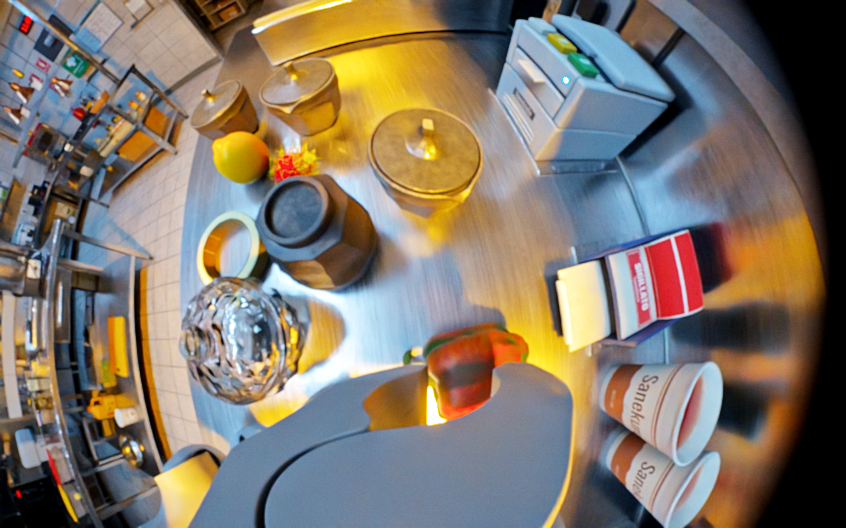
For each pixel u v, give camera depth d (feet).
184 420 4.166
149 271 5.124
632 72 0.198
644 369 0.323
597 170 0.603
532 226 0.673
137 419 3.677
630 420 0.292
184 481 0.372
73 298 6.922
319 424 0.176
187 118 6.101
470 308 0.689
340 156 0.882
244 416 0.795
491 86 0.789
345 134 0.898
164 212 5.340
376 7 0.754
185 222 1.032
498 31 0.838
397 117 0.555
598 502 0.334
